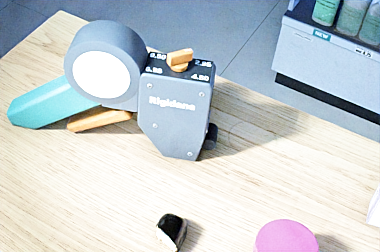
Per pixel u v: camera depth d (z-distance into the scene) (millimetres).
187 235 531
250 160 621
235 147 631
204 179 588
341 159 650
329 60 1885
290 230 504
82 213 521
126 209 538
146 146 604
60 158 565
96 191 545
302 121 685
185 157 596
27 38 694
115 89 529
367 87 1894
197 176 589
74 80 523
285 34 1888
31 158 555
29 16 2093
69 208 522
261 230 497
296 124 679
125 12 2233
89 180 553
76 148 580
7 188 519
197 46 2159
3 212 497
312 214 582
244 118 668
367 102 1932
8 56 661
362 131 1989
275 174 613
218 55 2143
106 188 551
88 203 532
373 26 1771
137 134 614
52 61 672
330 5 1788
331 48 1853
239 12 2390
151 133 572
